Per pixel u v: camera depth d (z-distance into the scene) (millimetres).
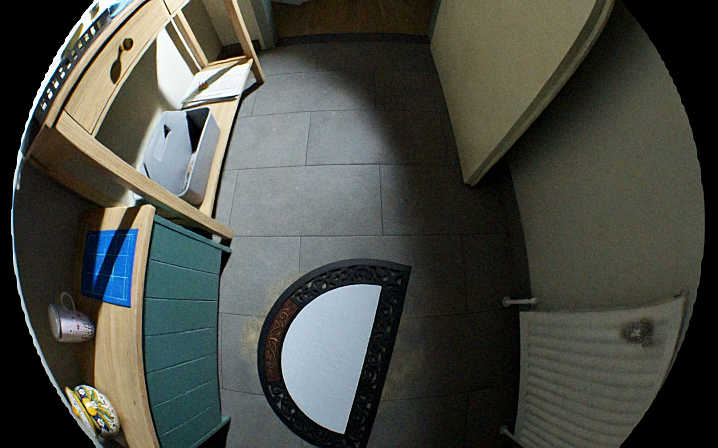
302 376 751
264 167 996
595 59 367
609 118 387
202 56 926
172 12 398
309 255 886
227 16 982
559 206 626
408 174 979
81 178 447
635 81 254
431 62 1195
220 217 931
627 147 347
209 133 754
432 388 740
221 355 773
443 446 665
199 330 636
